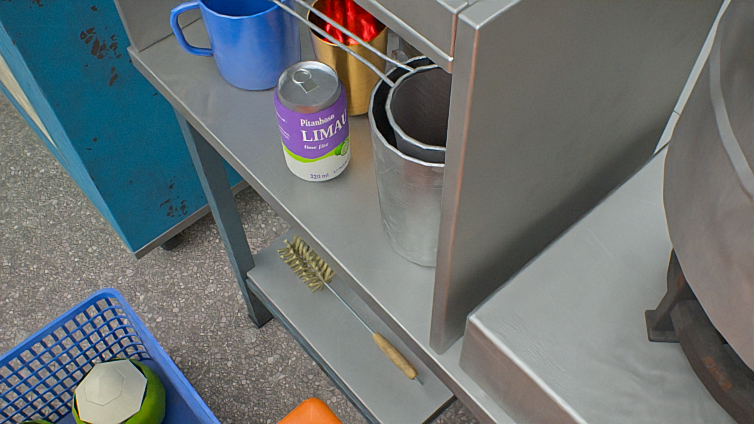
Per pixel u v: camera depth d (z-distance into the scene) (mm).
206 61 839
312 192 736
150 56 846
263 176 748
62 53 947
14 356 1145
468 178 432
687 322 486
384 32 698
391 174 584
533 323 544
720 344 474
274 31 752
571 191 592
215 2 798
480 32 334
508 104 404
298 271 1258
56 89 976
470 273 548
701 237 378
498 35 347
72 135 1043
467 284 561
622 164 645
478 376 604
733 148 336
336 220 717
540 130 461
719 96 352
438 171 550
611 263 570
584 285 560
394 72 601
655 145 682
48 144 1379
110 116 1068
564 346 534
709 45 833
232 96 809
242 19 725
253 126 785
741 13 340
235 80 802
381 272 684
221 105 802
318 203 729
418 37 373
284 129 680
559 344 535
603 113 523
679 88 615
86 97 1017
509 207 514
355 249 699
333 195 733
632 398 512
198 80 823
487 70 362
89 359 1276
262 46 759
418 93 610
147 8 818
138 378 1221
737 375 463
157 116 1131
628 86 523
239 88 815
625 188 608
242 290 1328
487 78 367
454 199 445
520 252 603
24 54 912
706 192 368
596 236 584
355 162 755
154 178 1215
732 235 350
